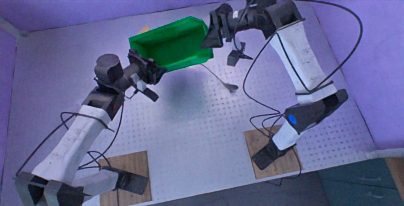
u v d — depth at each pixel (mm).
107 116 499
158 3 1017
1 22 910
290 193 1551
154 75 614
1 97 877
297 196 1544
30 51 997
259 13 453
